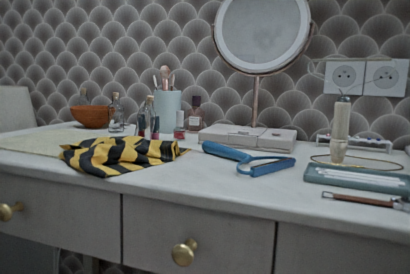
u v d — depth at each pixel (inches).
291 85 32.57
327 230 15.14
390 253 14.89
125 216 19.78
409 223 14.30
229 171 21.12
